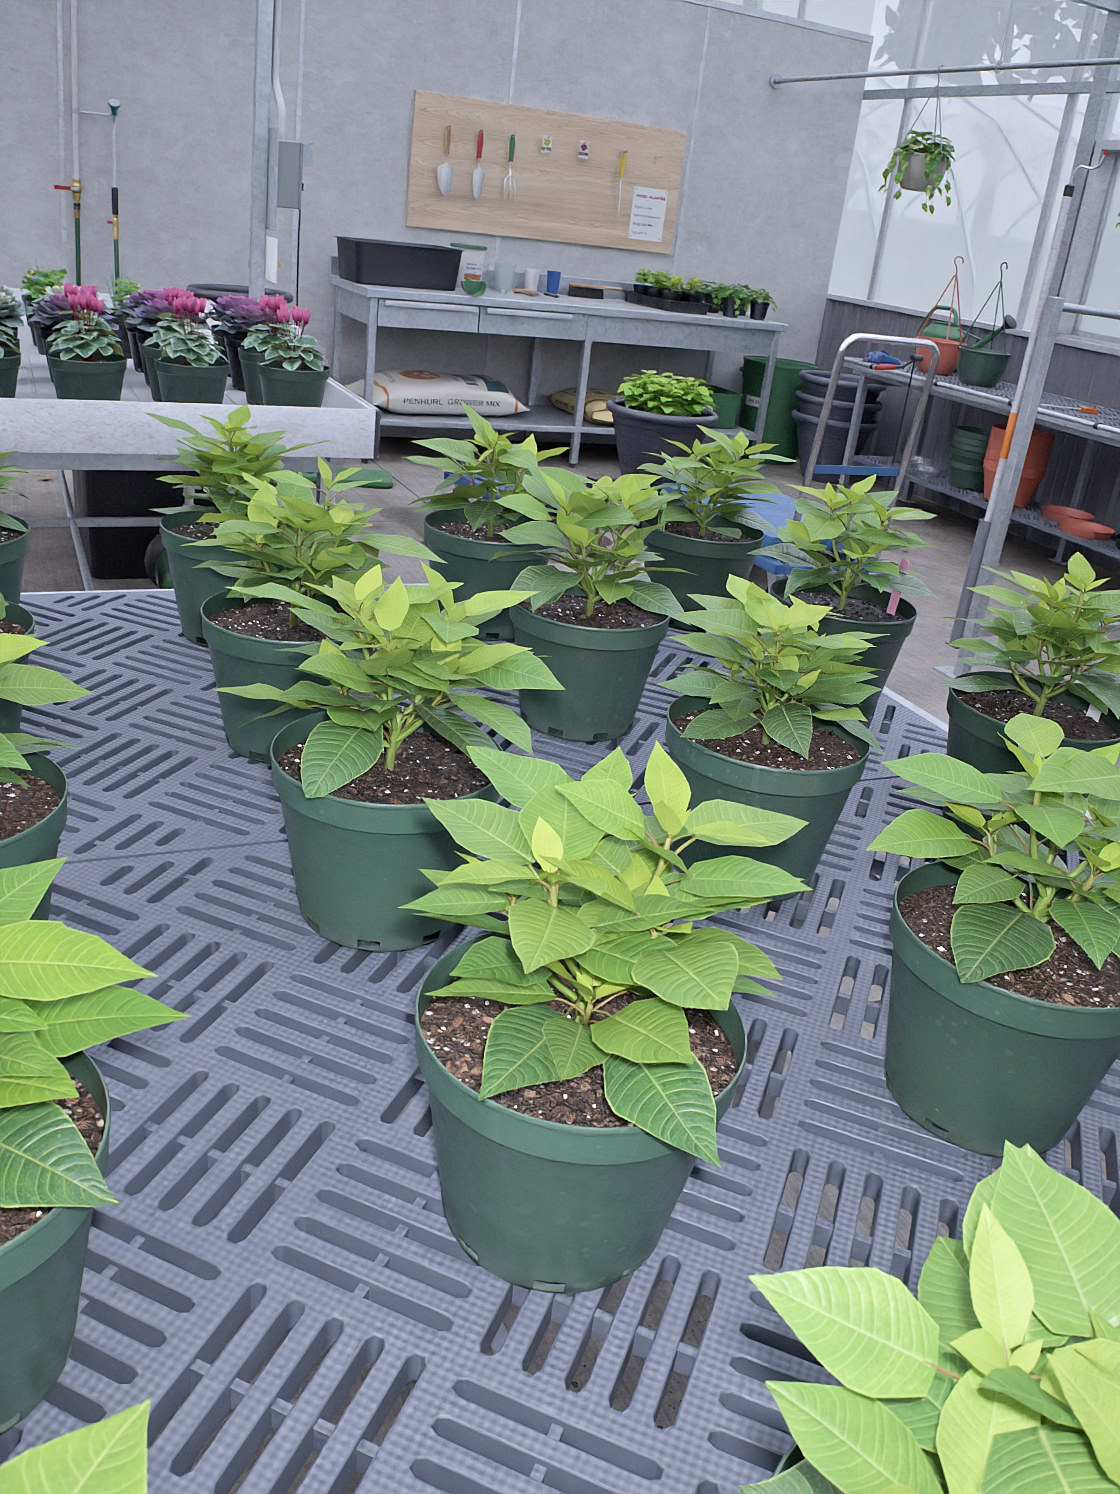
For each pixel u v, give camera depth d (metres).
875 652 1.292
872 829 1.110
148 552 3.689
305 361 2.689
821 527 1.257
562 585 1.133
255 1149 0.662
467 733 0.812
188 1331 0.547
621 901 0.539
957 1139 0.717
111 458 2.607
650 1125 0.510
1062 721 1.092
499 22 6.023
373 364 5.795
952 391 5.567
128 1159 0.640
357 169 6.056
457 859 0.827
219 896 0.886
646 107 6.509
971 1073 0.689
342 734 0.780
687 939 0.572
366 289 5.622
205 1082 0.702
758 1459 0.529
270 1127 0.675
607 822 0.532
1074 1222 0.357
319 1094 0.719
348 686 0.744
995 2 6.057
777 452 7.233
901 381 5.879
